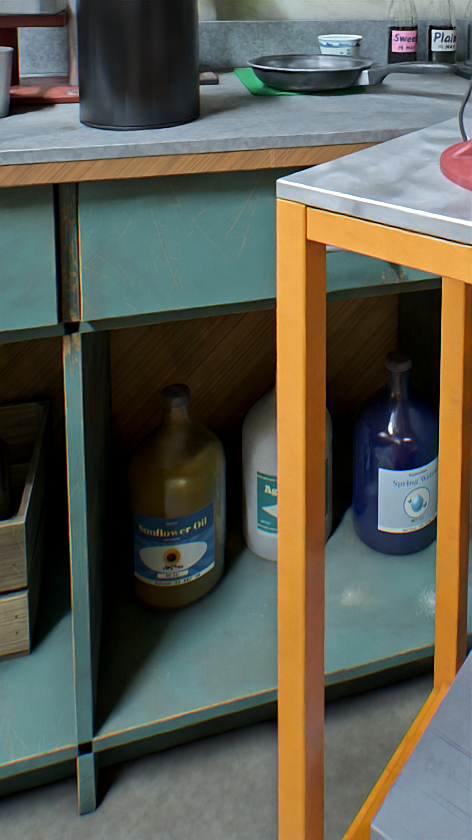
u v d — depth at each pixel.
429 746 0.746
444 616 0.912
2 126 0.874
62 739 0.891
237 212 0.863
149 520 1.054
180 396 1.096
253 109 0.997
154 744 0.969
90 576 0.893
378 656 1.004
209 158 0.825
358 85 1.183
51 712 0.923
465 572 0.914
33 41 1.295
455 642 0.906
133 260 0.833
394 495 1.162
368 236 0.563
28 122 0.897
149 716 0.920
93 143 0.795
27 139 0.810
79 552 0.865
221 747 0.978
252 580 1.126
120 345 1.394
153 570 1.061
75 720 0.914
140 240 0.833
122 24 0.844
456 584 0.898
